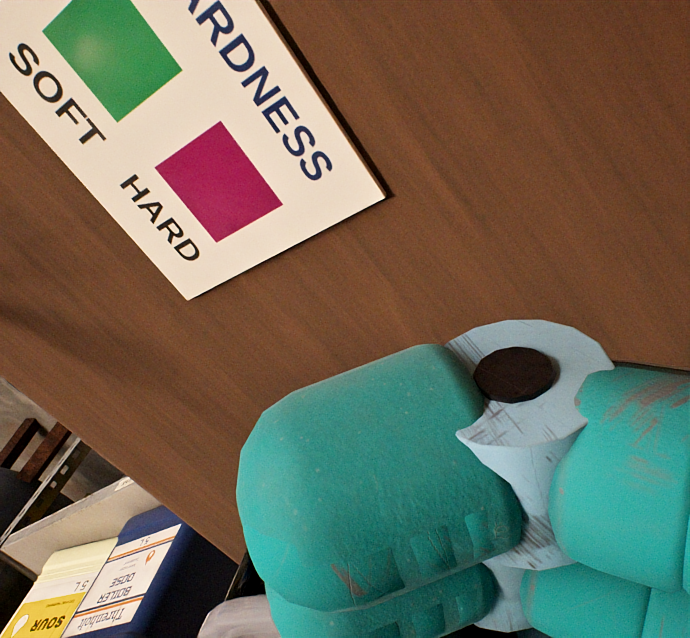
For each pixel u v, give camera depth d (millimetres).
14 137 165
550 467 51
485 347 60
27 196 176
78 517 916
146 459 242
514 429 51
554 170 137
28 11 141
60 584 899
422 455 52
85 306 198
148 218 168
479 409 53
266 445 55
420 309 168
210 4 131
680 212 136
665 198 135
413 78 132
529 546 57
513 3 119
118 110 151
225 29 133
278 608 69
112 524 904
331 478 52
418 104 135
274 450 54
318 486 52
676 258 142
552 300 157
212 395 210
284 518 52
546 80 126
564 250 148
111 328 202
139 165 159
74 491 2077
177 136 151
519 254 151
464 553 54
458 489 52
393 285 165
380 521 51
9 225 185
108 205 169
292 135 144
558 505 51
